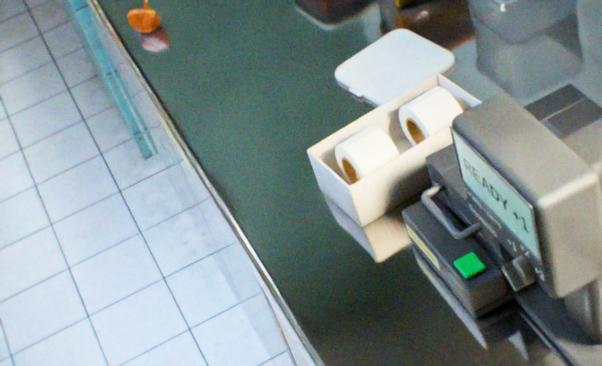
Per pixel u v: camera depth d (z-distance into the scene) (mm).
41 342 2613
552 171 888
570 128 1194
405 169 1308
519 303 1161
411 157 1303
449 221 1156
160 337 2527
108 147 3125
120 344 2543
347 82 1527
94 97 3334
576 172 880
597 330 1066
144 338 2537
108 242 2820
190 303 2583
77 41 3605
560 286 931
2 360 2605
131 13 1754
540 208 871
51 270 2796
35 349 2601
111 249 2797
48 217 2962
